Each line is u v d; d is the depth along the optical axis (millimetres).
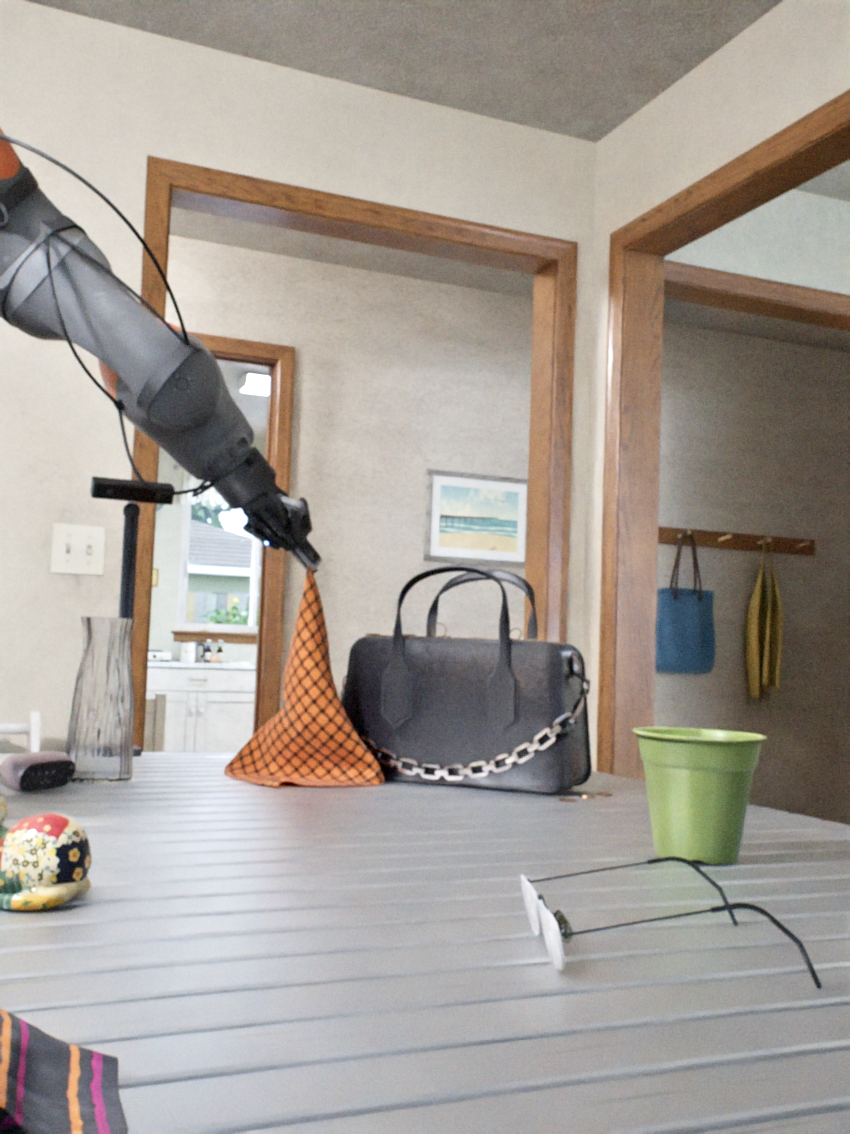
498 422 4520
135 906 756
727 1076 488
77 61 2644
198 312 4064
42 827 749
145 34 2709
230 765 1529
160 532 7658
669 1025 551
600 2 2519
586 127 3105
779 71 2490
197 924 713
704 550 4884
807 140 2381
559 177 3143
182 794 1312
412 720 1495
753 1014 574
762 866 995
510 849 1022
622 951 685
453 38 2683
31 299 1272
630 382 3001
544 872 920
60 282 1271
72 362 2604
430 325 4423
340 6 2569
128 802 1235
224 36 2714
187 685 7250
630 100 2949
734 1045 527
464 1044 521
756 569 4988
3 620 2519
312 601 1482
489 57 2762
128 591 1748
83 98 2645
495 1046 513
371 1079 469
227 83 2782
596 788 1515
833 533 5169
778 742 4989
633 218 2993
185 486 7665
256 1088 456
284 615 4133
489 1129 425
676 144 2833
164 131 2715
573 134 3149
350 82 2906
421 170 2977
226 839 1026
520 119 3071
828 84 2346
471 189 3033
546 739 1421
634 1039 529
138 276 2673
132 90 2690
